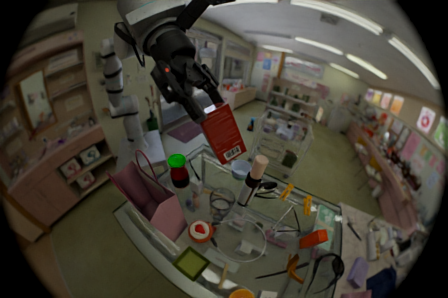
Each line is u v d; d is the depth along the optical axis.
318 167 2.021
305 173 1.874
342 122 3.455
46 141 0.535
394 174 0.840
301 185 1.656
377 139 1.918
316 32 1.292
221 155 0.219
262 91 4.763
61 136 0.722
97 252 0.573
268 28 1.942
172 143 2.227
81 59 0.657
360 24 0.380
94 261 0.478
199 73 0.199
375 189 1.281
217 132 0.203
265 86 4.588
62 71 0.504
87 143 0.907
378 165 1.118
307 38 1.745
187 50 0.162
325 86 3.565
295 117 2.724
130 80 1.426
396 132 1.115
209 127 0.195
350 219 0.338
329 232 0.316
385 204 0.897
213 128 0.198
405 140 0.784
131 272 0.573
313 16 0.854
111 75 0.424
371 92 2.189
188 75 0.160
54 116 0.599
